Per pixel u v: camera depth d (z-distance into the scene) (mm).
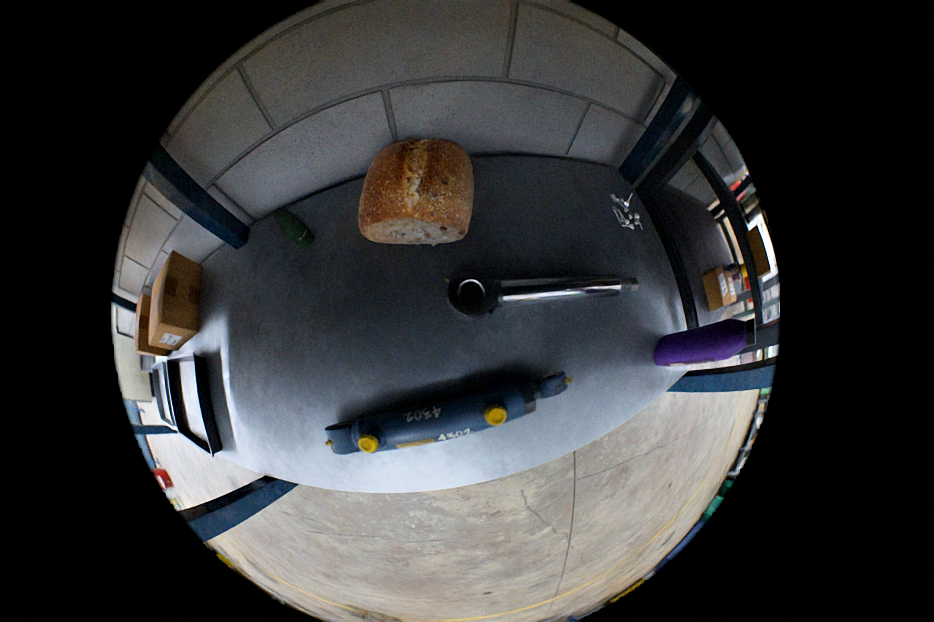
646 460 418
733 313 508
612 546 306
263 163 250
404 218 264
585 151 381
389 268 322
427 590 312
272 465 252
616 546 299
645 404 267
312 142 267
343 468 260
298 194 379
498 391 247
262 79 78
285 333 304
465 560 373
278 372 291
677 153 204
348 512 421
